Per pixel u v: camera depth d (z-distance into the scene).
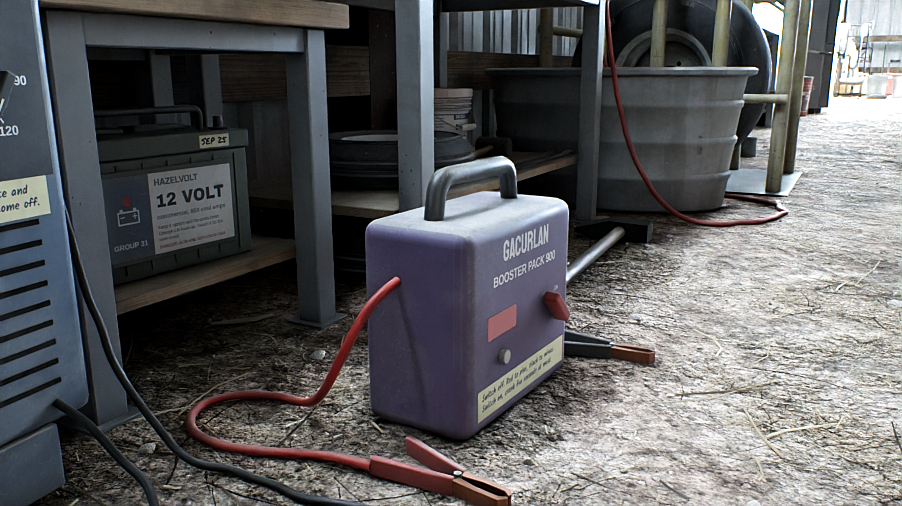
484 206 1.015
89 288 0.868
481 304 0.892
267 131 2.127
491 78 2.911
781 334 1.304
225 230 1.258
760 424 0.973
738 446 0.916
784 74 2.656
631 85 2.288
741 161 3.756
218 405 1.032
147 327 1.347
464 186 1.657
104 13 0.909
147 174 1.118
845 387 1.085
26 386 0.777
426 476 0.815
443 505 0.793
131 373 1.142
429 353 0.908
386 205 1.424
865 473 0.854
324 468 0.867
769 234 2.099
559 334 1.109
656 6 2.816
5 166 0.733
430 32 1.307
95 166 0.915
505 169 1.045
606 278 1.658
